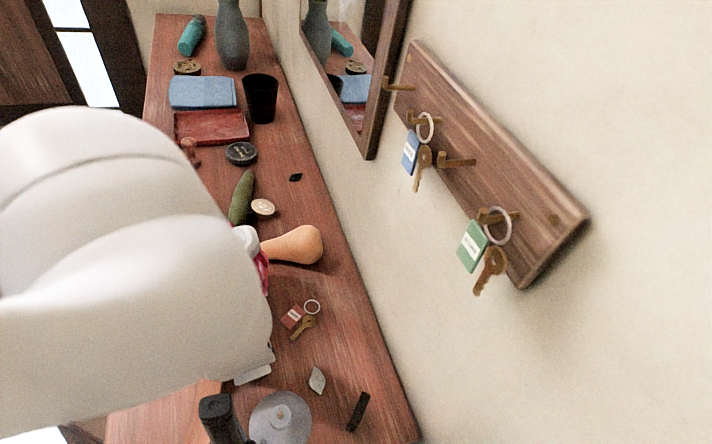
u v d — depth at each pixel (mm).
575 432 240
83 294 81
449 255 360
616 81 185
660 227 175
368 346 554
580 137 208
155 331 90
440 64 316
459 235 339
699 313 164
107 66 1471
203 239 108
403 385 524
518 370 286
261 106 864
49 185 99
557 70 216
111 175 105
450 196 345
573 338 232
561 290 236
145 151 117
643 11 169
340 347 546
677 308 173
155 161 117
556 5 211
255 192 742
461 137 293
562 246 222
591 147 203
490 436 334
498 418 319
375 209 536
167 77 994
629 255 191
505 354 298
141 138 120
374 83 434
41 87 1448
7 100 1444
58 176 100
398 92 387
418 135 329
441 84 310
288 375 507
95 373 85
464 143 291
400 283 485
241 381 343
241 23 989
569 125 214
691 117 157
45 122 107
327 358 532
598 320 213
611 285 203
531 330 267
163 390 109
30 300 76
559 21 211
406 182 428
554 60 217
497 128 255
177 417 451
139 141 118
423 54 331
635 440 201
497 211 265
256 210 677
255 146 844
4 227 97
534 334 264
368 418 485
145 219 101
